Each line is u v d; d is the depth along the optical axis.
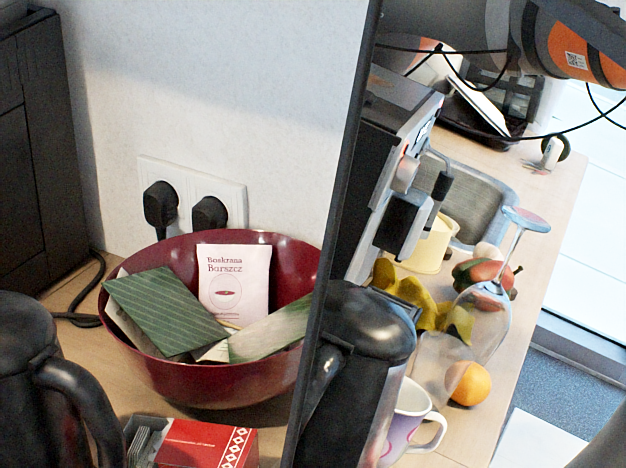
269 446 1.411
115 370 1.529
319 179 1.493
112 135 1.645
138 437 1.338
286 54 1.440
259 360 1.342
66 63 1.633
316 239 1.535
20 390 1.172
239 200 1.559
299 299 1.491
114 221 1.713
